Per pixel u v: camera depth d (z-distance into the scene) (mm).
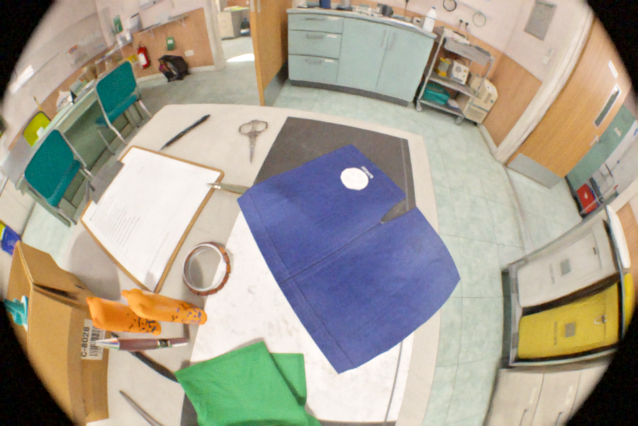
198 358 160
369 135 377
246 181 301
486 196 1310
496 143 1571
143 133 367
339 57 1571
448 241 1084
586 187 1192
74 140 835
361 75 1668
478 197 1296
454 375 643
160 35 1672
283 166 319
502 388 449
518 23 824
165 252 223
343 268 234
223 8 2948
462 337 762
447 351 728
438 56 1623
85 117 891
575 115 706
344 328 196
